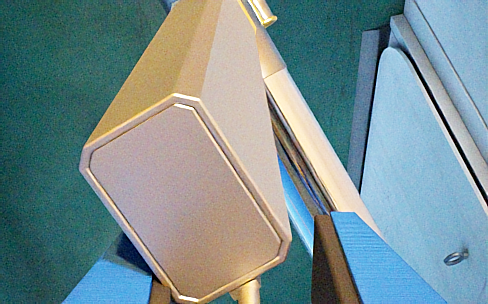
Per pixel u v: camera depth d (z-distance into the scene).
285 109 0.169
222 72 0.096
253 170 0.080
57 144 1.593
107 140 0.076
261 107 0.112
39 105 1.492
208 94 0.079
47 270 1.959
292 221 0.174
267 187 0.082
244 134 0.087
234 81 0.101
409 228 1.675
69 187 1.715
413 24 1.500
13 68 1.402
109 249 0.088
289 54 1.555
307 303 2.497
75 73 1.449
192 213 0.078
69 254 1.926
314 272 0.099
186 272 0.081
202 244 0.079
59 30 1.359
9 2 1.286
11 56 1.378
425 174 1.498
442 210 1.452
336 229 0.094
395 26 1.526
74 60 1.423
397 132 1.605
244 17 0.163
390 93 1.592
